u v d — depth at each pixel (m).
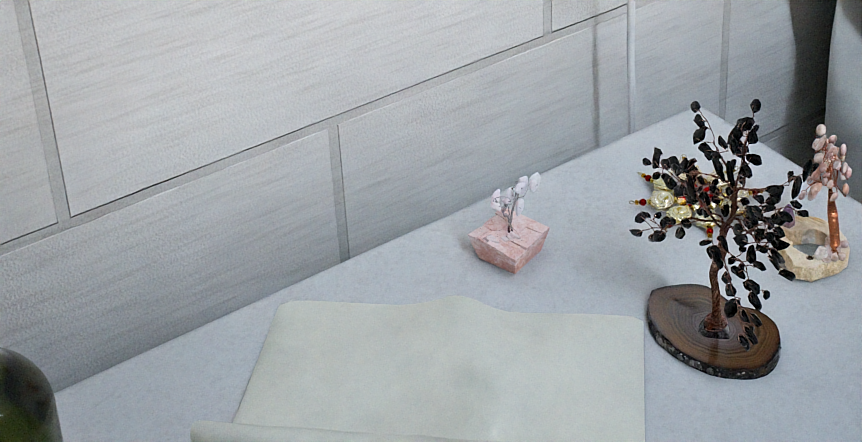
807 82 1.601
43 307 1.123
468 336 1.035
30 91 1.049
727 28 1.486
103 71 1.077
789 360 1.032
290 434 0.894
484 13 1.280
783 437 0.969
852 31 1.462
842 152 1.098
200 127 1.146
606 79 1.406
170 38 1.100
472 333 1.038
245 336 1.067
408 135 1.280
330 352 1.039
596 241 1.153
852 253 1.135
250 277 1.232
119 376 1.035
